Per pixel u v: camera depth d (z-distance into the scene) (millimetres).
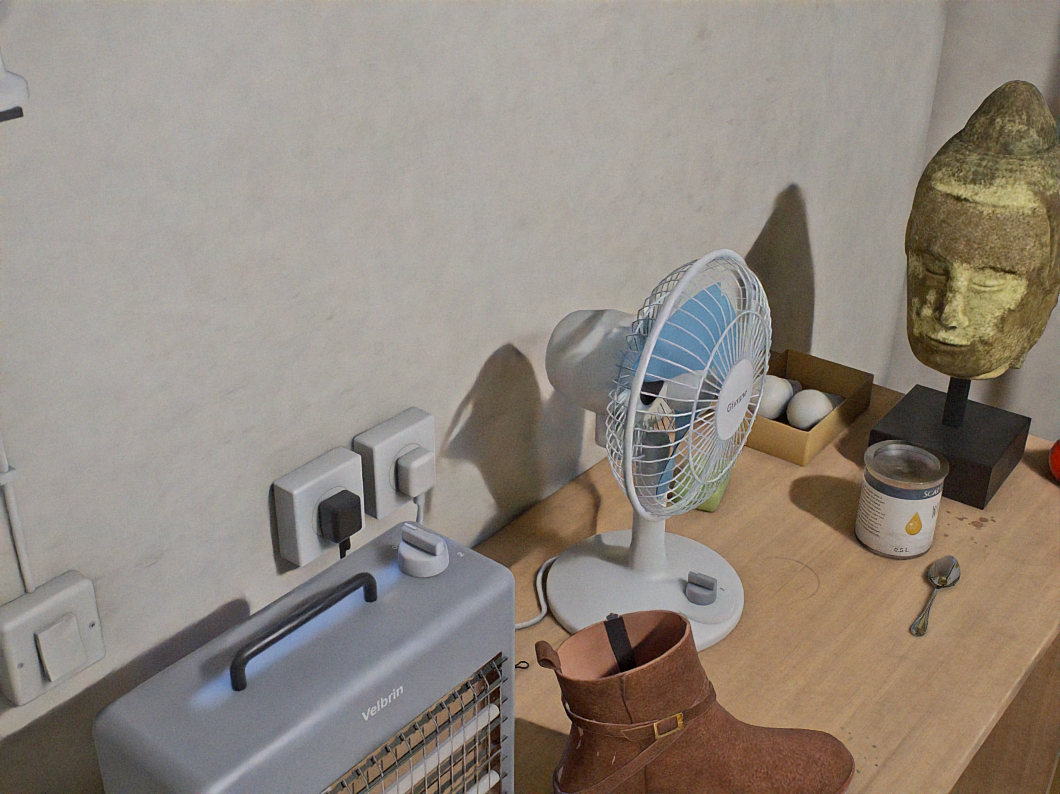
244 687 819
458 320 1280
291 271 1077
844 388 1731
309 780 813
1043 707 1750
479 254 1273
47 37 838
